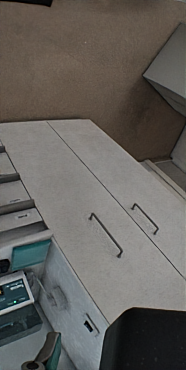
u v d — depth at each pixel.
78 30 1.325
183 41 1.648
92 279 0.735
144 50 1.706
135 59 1.725
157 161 2.907
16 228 0.852
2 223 0.813
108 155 1.394
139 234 0.952
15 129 1.359
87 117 1.881
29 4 1.059
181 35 1.664
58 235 0.843
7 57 1.213
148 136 2.535
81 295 0.714
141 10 1.429
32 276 0.895
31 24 1.149
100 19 1.340
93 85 1.695
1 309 0.743
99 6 1.269
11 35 1.135
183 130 2.855
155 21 1.554
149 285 0.766
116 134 2.220
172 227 1.038
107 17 1.353
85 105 1.786
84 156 1.314
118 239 0.903
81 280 0.722
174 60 1.690
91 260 0.795
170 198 1.217
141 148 2.614
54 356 0.151
